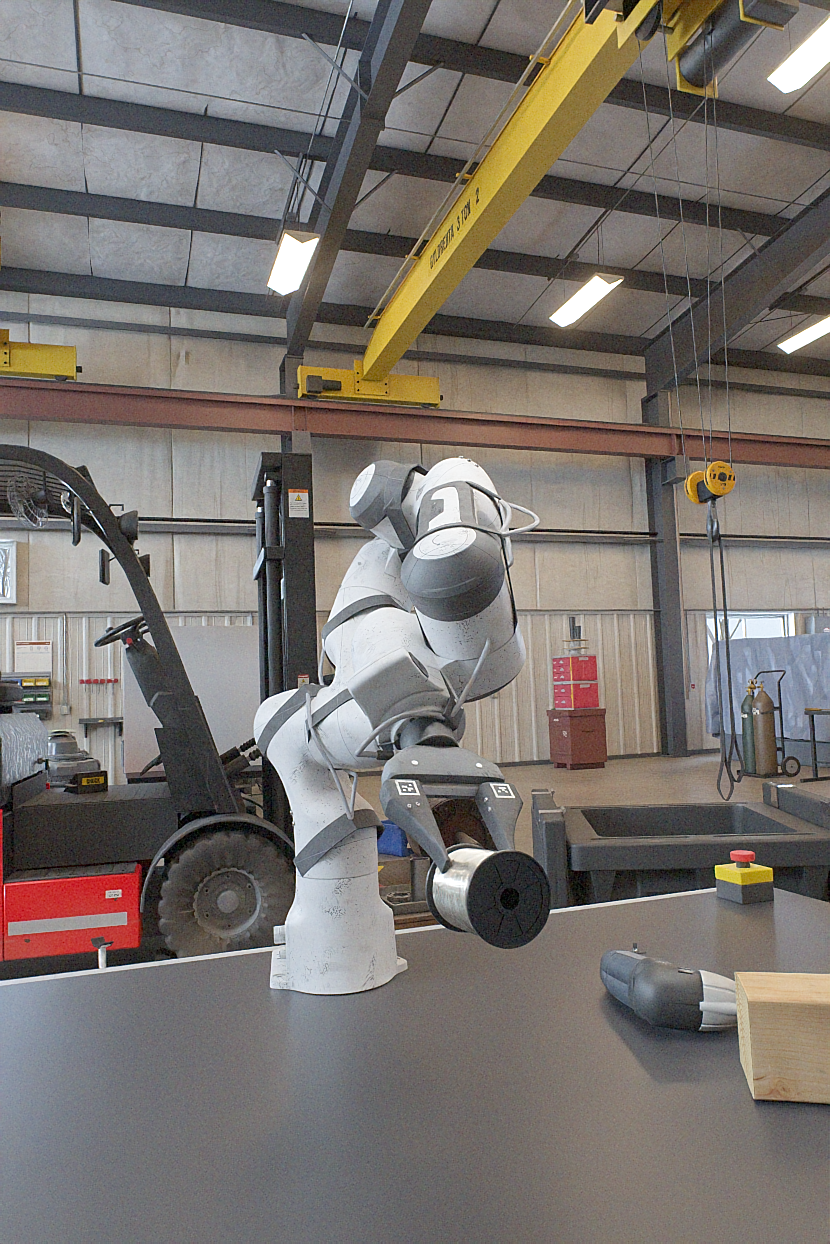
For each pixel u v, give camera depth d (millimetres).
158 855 3513
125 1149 720
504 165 7427
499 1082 822
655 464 14084
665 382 13793
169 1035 968
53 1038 970
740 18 5112
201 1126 756
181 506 11903
